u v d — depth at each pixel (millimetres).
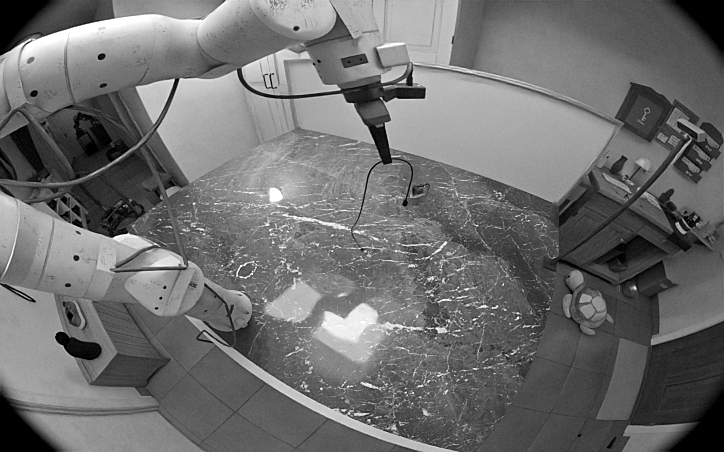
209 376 883
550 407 681
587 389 696
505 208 912
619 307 1092
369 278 681
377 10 631
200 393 789
